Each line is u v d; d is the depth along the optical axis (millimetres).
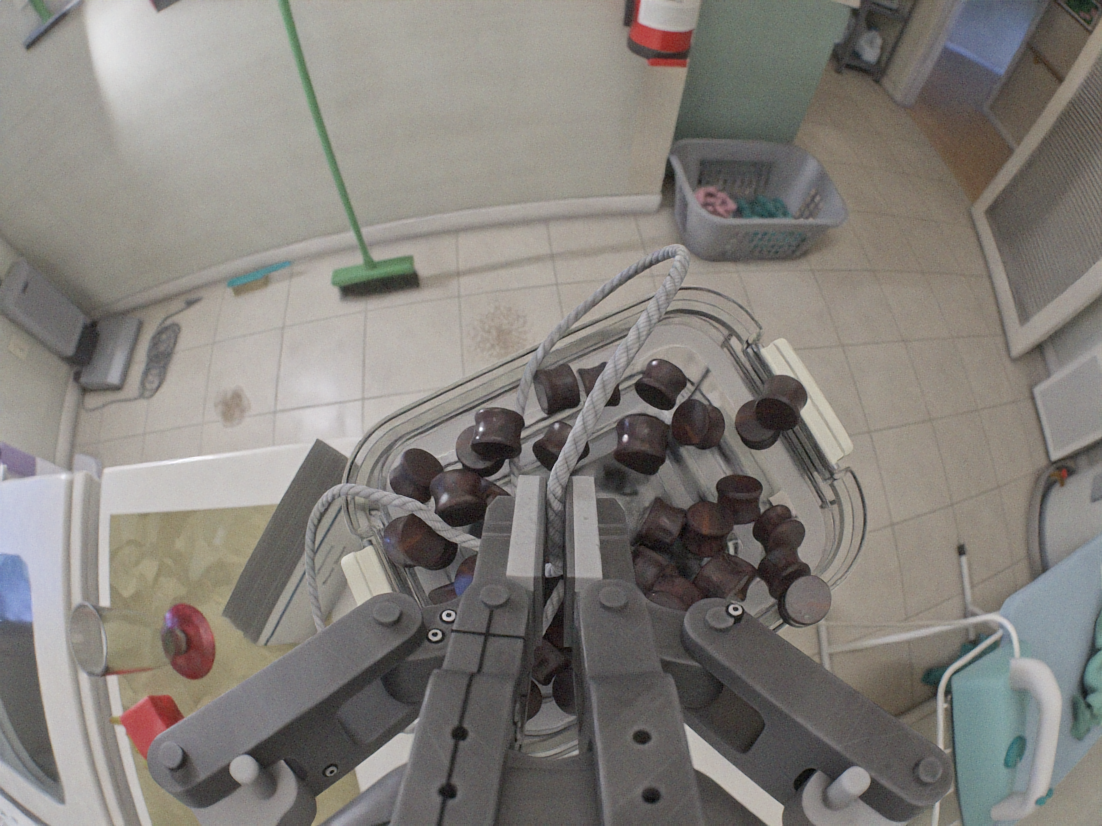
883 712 58
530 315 1516
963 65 2620
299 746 61
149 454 1354
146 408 1412
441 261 1588
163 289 1514
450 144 1281
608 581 90
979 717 321
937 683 1077
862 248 1649
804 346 1491
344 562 166
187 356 1480
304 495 311
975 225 1747
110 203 1049
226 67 825
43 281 1034
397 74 1016
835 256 1626
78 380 1372
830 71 2154
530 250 1601
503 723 58
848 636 1183
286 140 1118
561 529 123
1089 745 283
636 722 58
